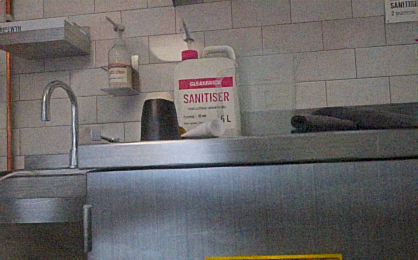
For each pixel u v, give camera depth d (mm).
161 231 427
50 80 1020
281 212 410
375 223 397
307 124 414
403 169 396
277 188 412
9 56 1010
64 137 1004
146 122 557
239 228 415
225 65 760
